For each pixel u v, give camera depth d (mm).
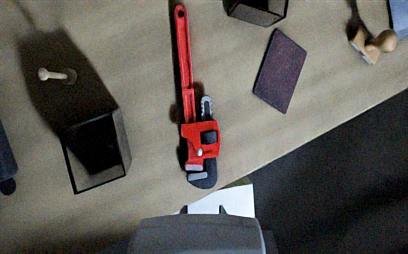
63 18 427
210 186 465
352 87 514
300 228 1528
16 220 442
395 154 1584
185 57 450
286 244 1523
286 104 495
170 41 455
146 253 117
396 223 1628
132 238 209
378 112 1542
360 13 503
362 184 1567
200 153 453
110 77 445
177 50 458
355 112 519
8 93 424
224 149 485
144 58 451
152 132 463
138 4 442
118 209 466
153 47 452
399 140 1580
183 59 450
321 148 1506
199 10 458
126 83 450
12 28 417
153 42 451
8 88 423
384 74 522
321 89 504
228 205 697
